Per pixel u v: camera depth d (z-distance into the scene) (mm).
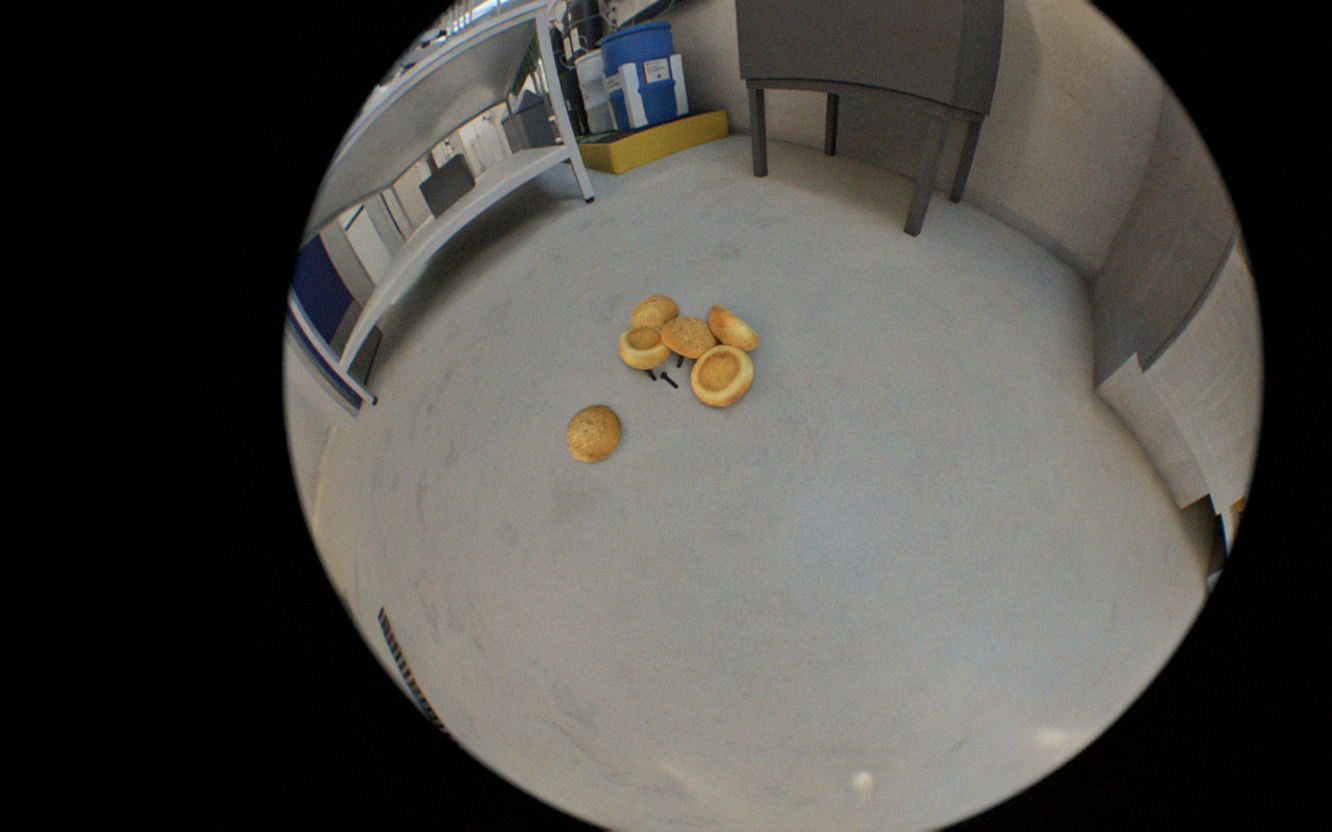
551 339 430
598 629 204
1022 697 106
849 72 356
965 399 346
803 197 659
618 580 240
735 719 153
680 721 146
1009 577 216
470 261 701
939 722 123
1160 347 162
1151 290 198
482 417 346
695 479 306
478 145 3970
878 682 173
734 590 241
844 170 785
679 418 347
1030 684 115
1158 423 210
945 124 342
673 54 698
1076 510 238
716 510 287
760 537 271
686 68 950
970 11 132
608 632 204
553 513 275
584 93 852
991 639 177
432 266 831
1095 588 162
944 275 487
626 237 593
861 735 132
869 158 839
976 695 134
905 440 322
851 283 470
